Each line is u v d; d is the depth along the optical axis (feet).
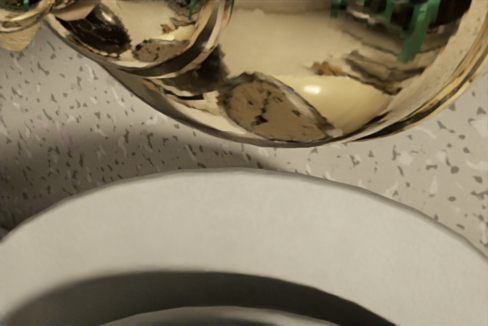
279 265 0.224
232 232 0.223
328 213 0.222
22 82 0.912
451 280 0.230
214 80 0.445
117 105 0.837
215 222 0.223
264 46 0.420
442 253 0.228
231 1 0.408
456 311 0.233
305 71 0.427
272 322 0.213
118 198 0.225
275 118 0.457
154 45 0.417
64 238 0.231
